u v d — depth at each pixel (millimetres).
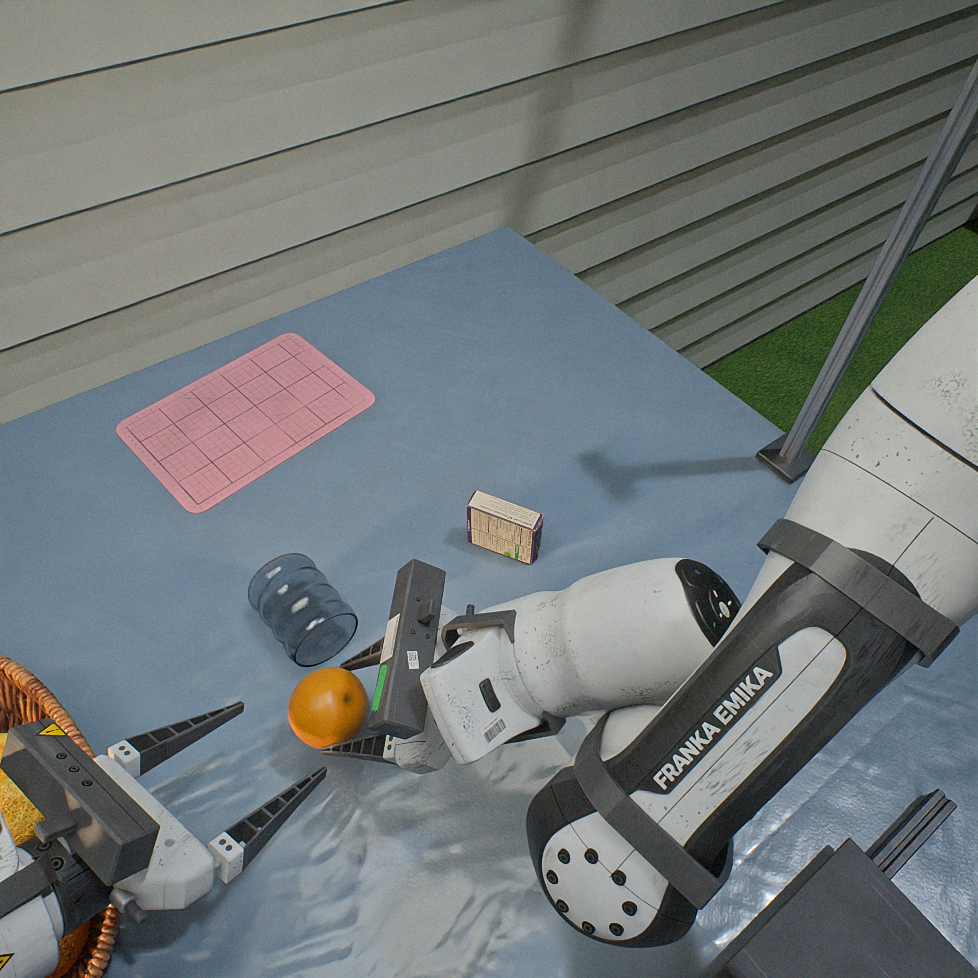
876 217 2342
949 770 681
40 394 1044
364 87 1029
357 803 659
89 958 573
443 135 1163
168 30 841
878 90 1835
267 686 730
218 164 974
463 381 1020
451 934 595
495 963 582
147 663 745
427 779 673
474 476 909
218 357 1050
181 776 674
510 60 1140
